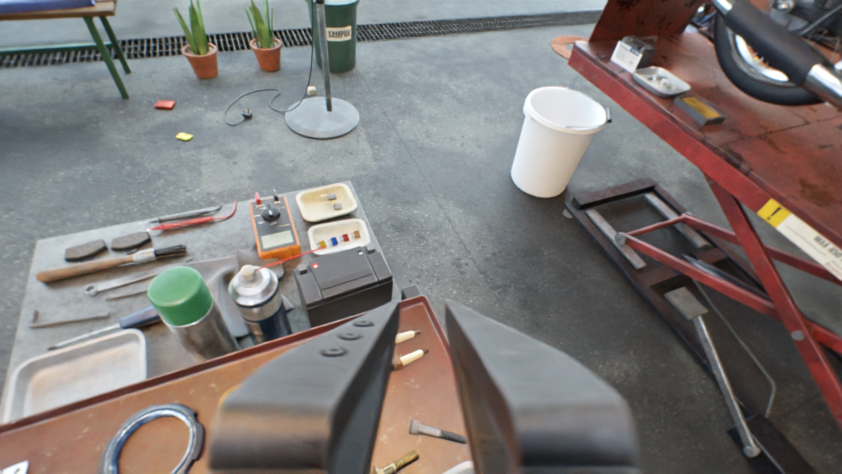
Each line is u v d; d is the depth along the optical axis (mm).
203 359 600
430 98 2559
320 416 67
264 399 70
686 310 1266
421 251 1726
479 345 97
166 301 496
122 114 2132
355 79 2619
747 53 1356
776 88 1289
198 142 2046
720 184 1215
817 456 1326
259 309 573
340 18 2396
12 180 1753
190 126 2124
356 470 96
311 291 653
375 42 3004
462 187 2027
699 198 2166
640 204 2082
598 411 68
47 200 1700
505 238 1827
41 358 617
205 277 768
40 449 445
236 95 2358
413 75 2733
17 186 1733
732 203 1288
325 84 2140
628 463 67
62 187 1756
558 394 72
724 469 1269
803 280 1845
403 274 1637
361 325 111
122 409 480
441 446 489
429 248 1742
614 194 1995
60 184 1766
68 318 691
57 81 2267
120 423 470
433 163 2129
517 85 2791
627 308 1640
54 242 788
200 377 513
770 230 2052
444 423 507
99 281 743
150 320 686
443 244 1765
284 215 849
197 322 535
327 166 2027
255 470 66
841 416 1152
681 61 1595
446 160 2158
